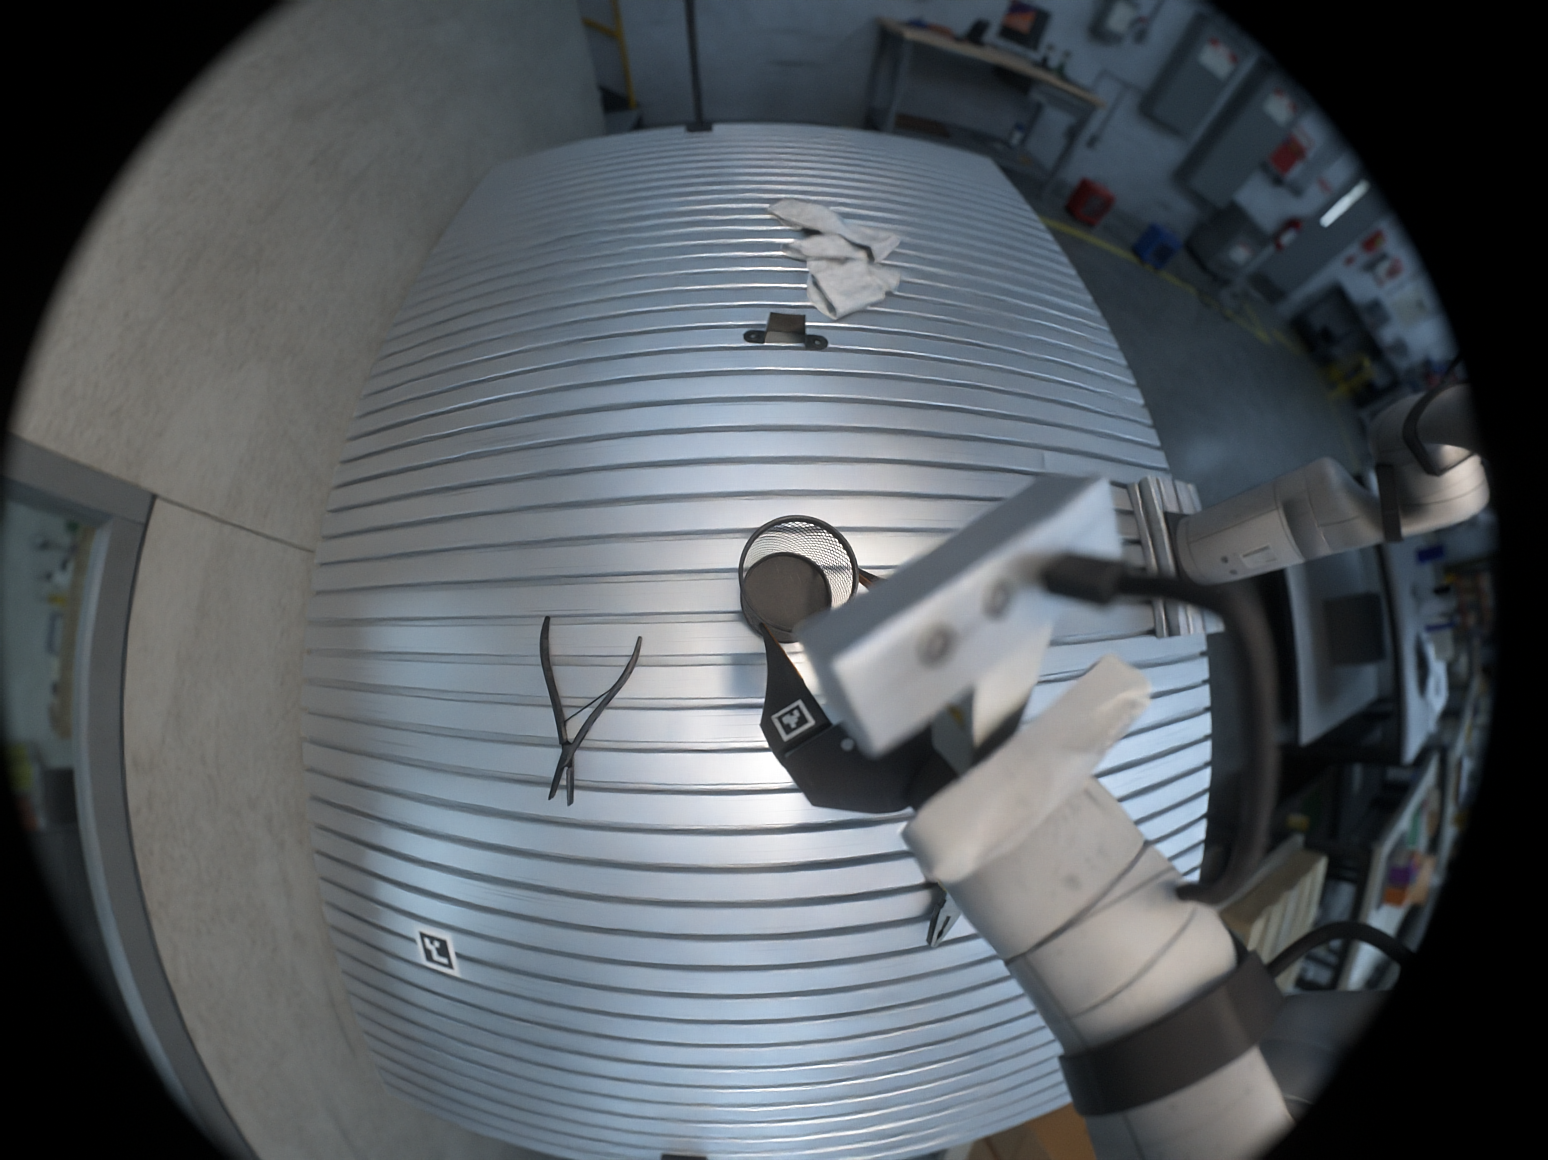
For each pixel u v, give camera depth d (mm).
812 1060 274
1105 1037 50
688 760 337
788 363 409
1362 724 974
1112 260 1577
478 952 294
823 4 927
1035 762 85
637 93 1533
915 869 317
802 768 177
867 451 389
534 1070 263
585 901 311
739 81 1500
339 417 456
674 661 364
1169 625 336
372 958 281
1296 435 1398
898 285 438
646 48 1211
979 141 1527
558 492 382
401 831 317
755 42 1215
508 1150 429
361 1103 213
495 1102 245
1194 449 1300
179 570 216
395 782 327
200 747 226
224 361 229
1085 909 77
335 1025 263
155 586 184
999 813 81
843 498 392
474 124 506
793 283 435
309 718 336
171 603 206
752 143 529
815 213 434
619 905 311
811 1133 247
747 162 509
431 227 534
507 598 363
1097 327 445
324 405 420
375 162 327
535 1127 239
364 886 301
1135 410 412
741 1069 274
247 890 234
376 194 366
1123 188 1613
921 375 408
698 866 330
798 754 183
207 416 226
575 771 335
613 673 351
